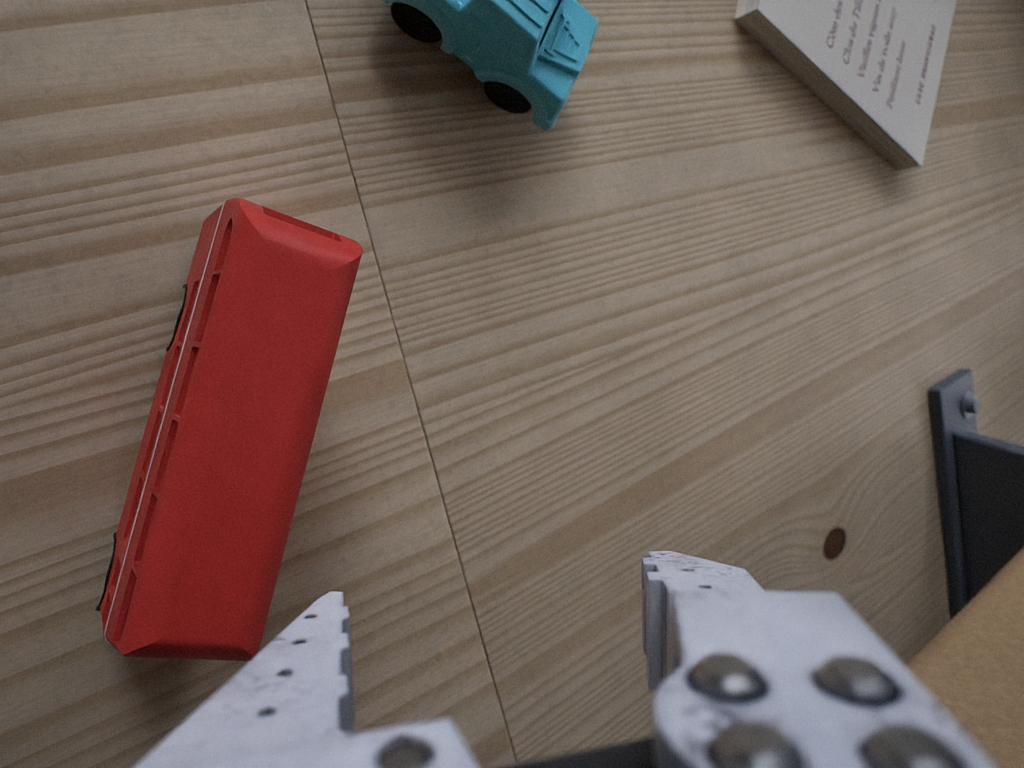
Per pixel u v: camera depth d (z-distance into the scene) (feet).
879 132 1.167
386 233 0.738
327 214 0.703
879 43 1.136
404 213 0.748
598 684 0.934
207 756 0.209
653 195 0.939
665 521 0.985
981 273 1.452
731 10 1.002
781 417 1.113
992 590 0.909
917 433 1.344
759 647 0.199
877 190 1.226
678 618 0.220
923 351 1.339
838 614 0.219
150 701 0.638
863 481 1.251
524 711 0.870
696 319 0.996
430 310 0.771
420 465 0.774
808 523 1.168
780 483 1.121
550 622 0.884
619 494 0.935
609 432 0.920
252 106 0.659
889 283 1.262
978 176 1.424
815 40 1.045
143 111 0.610
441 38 0.721
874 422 1.259
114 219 0.603
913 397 1.328
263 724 0.228
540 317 0.851
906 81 1.185
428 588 0.788
